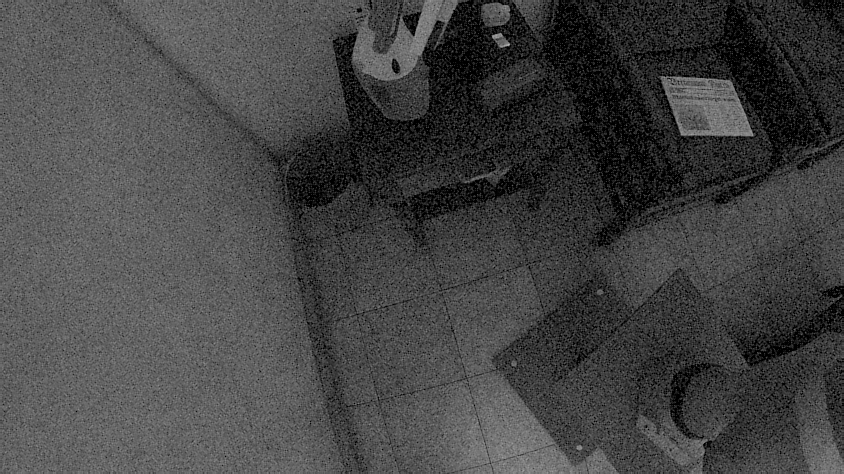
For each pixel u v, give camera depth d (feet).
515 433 3.702
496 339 3.988
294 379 3.308
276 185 4.280
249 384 2.594
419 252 4.353
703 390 1.347
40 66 1.202
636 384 1.953
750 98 2.931
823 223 3.528
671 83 2.781
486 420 3.786
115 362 1.462
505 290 4.103
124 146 1.899
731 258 3.731
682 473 1.744
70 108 1.447
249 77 3.075
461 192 3.826
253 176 3.731
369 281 4.357
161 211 2.174
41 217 1.200
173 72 2.566
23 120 1.109
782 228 3.664
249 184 3.597
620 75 2.374
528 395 3.749
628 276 3.918
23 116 1.108
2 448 0.670
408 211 3.295
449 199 3.827
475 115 2.484
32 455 0.795
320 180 4.522
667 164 2.190
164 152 2.322
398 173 2.460
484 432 3.755
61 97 1.375
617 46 2.338
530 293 4.052
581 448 3.478
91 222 1.538
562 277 4.038
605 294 3.877
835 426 0.500
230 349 2.520
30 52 1.117
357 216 4.428
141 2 1.904
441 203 3.829
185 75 2.744
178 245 2.278
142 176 2.040
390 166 2.481
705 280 3.738
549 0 3.054
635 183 2.872
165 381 1.773
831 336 0.853
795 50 2.451
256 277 3.246
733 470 0.785
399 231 4.450
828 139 1.940
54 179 1.310
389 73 2.023
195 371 2.063
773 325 3.417
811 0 2.684
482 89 2.332
